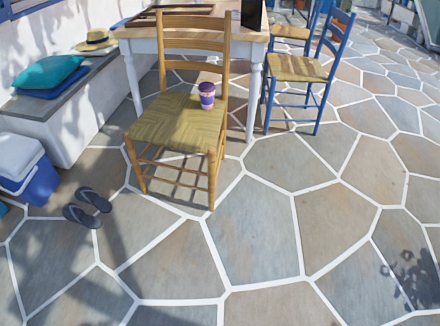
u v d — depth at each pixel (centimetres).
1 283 76.7
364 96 199.5
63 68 129.3
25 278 81.6
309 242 98.8
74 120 141.1
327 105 189.1
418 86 215.6
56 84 122.6
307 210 113.3
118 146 158.3
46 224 107.3
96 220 110.6
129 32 122.4
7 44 121.3
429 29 302.8
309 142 154.7
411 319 57.9
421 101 190.9
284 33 203.9
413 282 71.0
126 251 99.1
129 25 126.7
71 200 121.3
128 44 129.3
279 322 71.3
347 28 112.6
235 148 153.5
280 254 95.8
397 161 133.1
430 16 307.4
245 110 186.7
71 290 81.1
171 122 105.2
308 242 98.9
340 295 75.9
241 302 79.8
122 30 123.7
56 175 127.9
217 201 122.5
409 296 66.5
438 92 205.1
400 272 76.9
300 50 289.1
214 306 79.0
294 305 76.2
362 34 364.2
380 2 641.6
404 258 81.8
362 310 68.2
